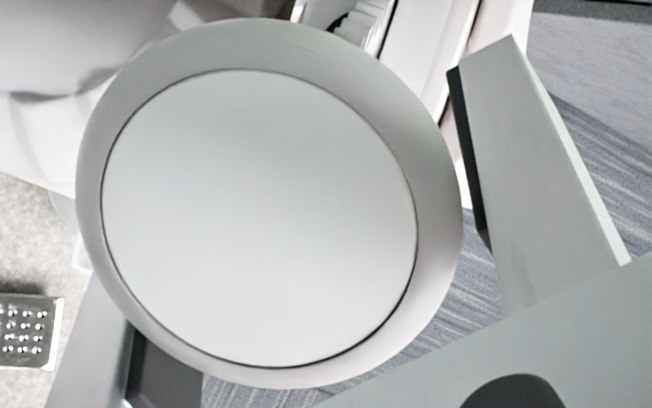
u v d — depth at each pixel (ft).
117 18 0.659
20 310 1.800
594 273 0.362
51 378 1.875
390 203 0.427
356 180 0.426
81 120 0.660
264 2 0.665
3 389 1.851
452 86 0.496
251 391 5.361
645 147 5.903
